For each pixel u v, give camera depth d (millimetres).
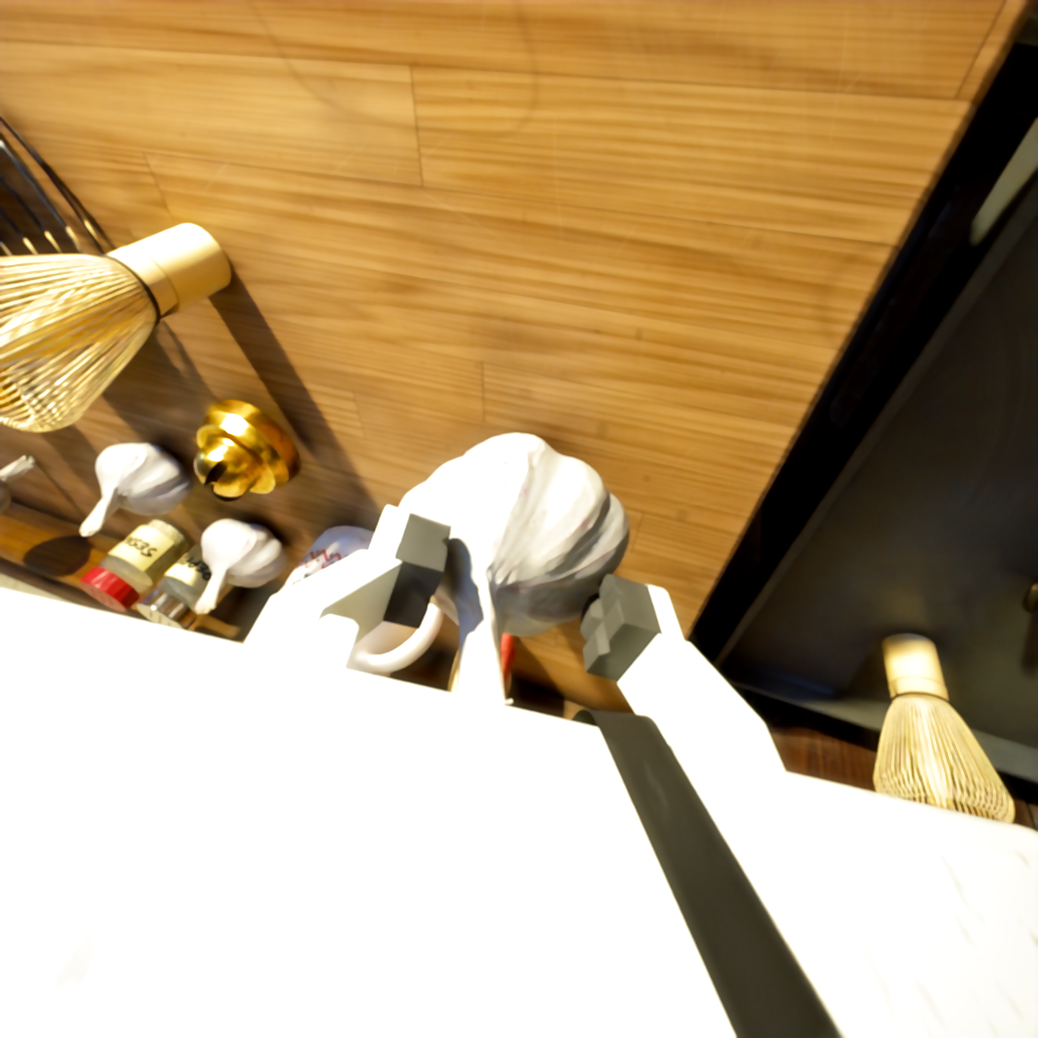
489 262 183
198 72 172
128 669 52
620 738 67
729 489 215
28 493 528
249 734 51
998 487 237
